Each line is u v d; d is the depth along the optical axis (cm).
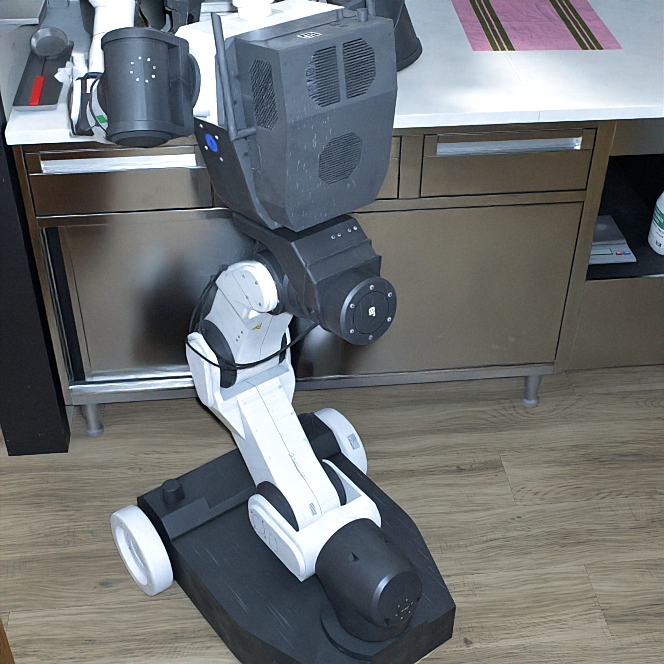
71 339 245.4
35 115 207.4
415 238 230.0
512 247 234.4
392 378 255.2
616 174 286.9
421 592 186.9
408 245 231.0
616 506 242.4
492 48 237.7
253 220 164.0
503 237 232.4
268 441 199.3
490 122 211.7
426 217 226.9
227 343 192.1
